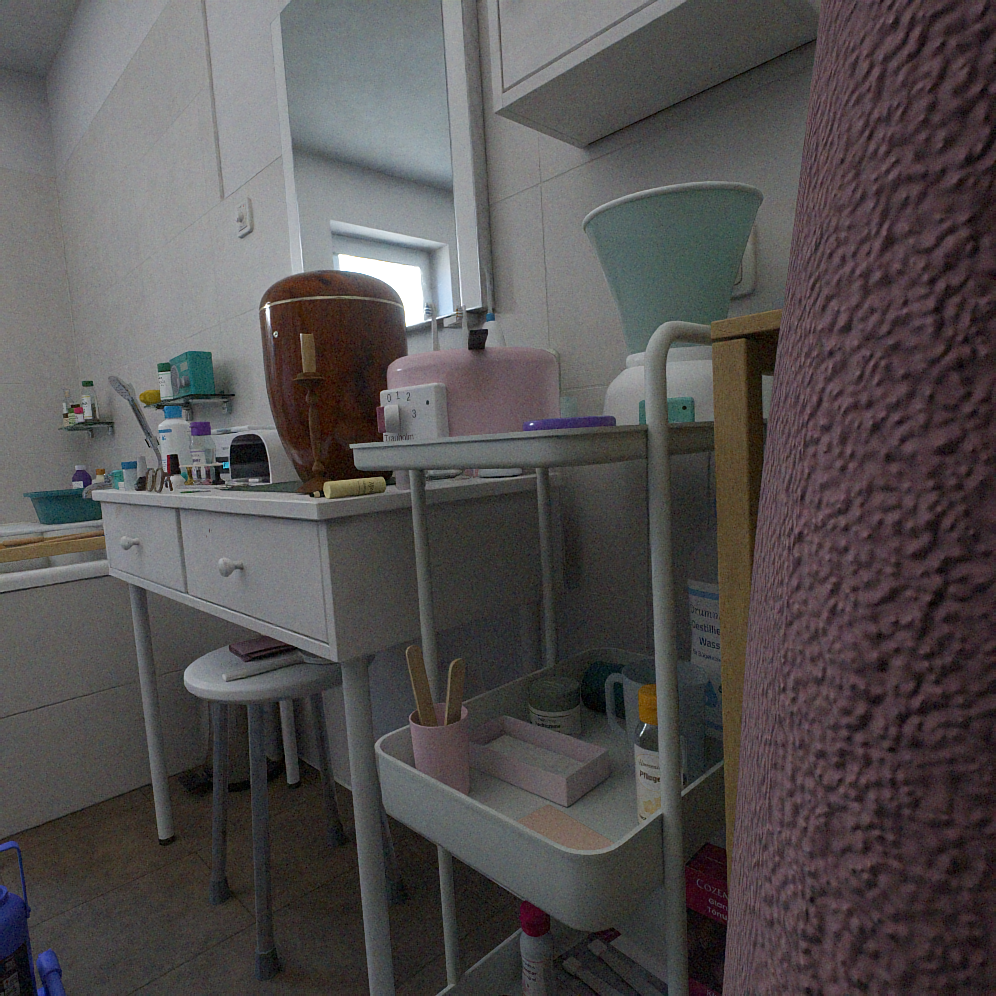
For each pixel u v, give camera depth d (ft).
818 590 0.341
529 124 2.698
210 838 4.635
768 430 0.438
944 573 0.291
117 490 4.145
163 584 3.612
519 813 2.079
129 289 7.706
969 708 0.289
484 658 3.847
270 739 5.410
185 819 4.900
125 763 5.325
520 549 2.922
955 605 0.288
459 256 3.471
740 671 1.470
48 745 4.957
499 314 3.447
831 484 0.334
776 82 2.342
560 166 3.058
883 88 0.312
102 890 4.142
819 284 0.348
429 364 1.830
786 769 0.363
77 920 3.883
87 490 7.454
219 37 5.433
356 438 2.845
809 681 0.346
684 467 2.773
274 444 3.651
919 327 0.298
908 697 0.301
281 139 4.646
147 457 7.929
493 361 1.813
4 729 4.767
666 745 1.654
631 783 2.215
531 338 3.306
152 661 4.497
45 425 9.524
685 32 2.137
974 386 0.283
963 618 0.287
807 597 0.349
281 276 5.070
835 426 0.334
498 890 3.915
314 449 2.628
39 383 9.460
